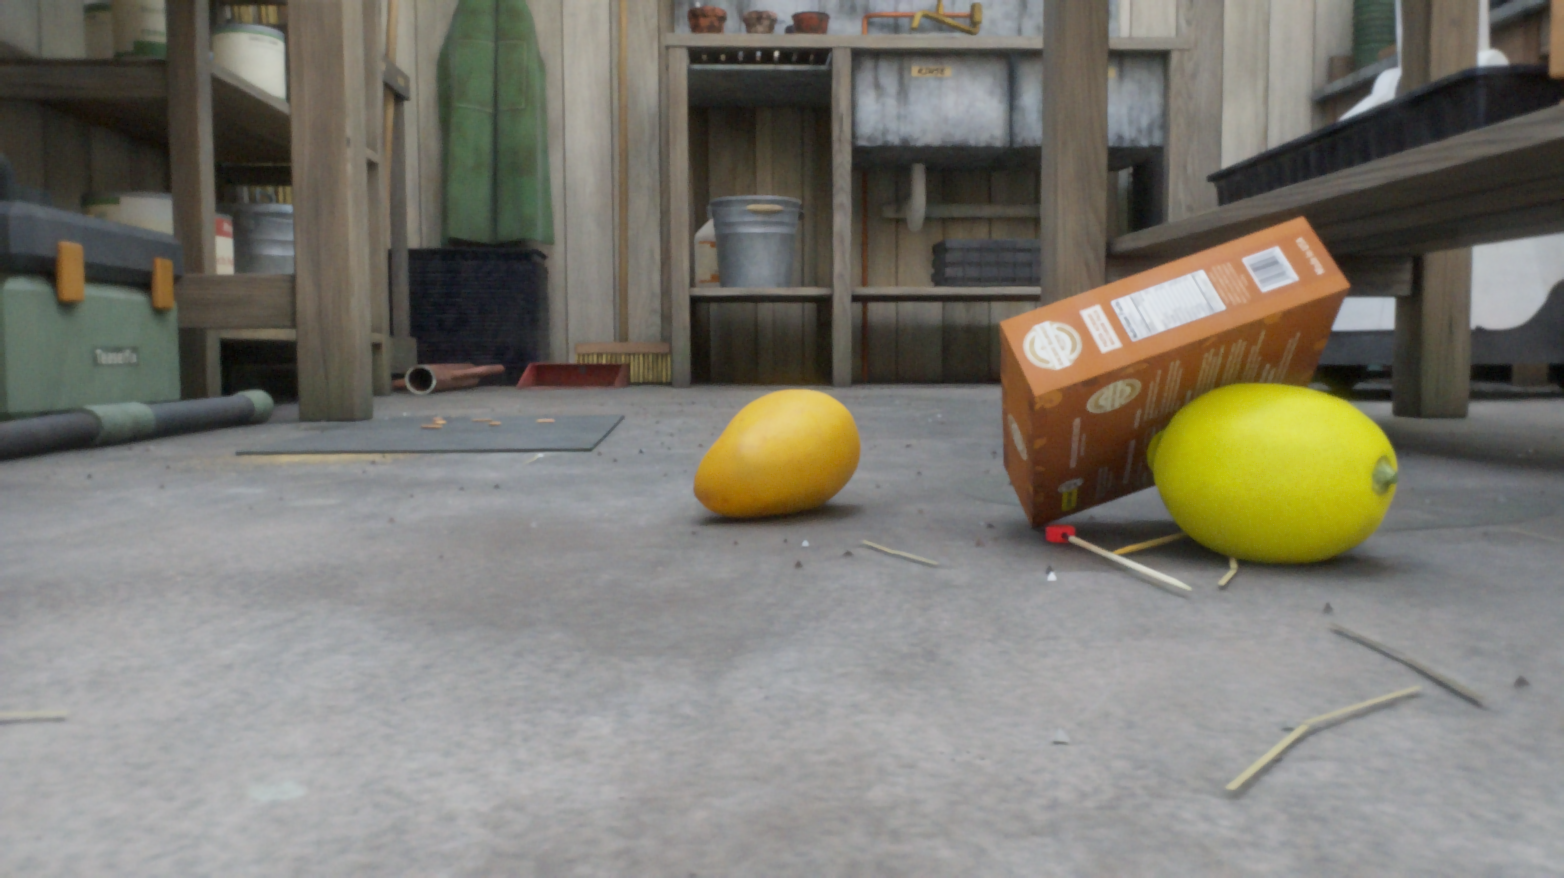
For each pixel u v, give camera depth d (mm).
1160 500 675
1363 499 443
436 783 238
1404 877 193
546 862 201
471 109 3399
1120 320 473
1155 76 3041
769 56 3067
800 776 241
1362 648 342
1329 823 215
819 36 2941
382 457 992
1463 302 1476
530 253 3252
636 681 311
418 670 323
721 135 3555
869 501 686
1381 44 3443
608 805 226
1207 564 478
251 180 2498
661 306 3583
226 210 2204
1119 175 3619
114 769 247
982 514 629
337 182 1528
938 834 211
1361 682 307
